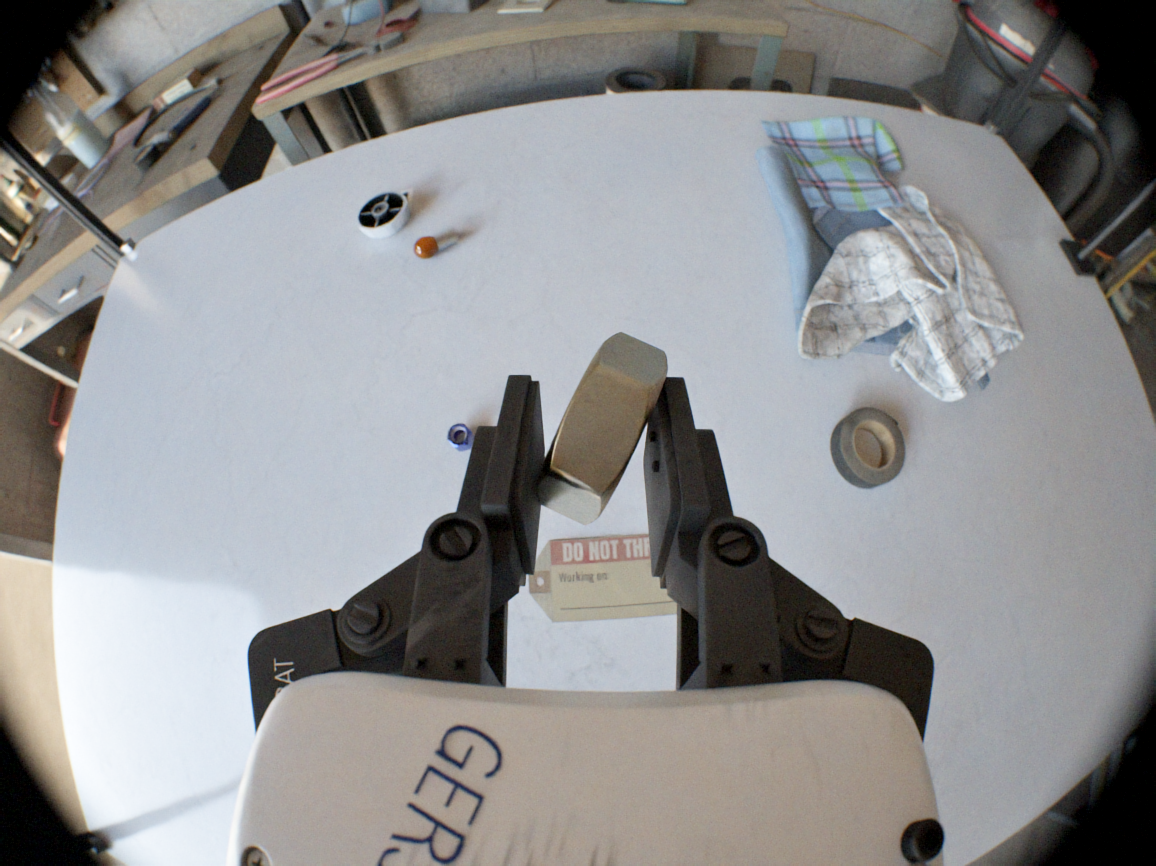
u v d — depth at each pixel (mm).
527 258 412
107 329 454
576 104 491
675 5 471
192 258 470
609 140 463
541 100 999
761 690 54
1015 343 347
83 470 382
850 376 355
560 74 929
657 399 94
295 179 493
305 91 476
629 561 321
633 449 91
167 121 568
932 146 457
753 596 69
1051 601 269
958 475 319
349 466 359
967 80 508
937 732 252
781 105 481
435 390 375
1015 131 506
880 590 298
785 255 398
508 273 408
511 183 448
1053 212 419
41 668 1020
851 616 294
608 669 298
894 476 307
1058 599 268
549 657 304
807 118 471
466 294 403
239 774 272
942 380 342
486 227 429
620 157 452
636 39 845
